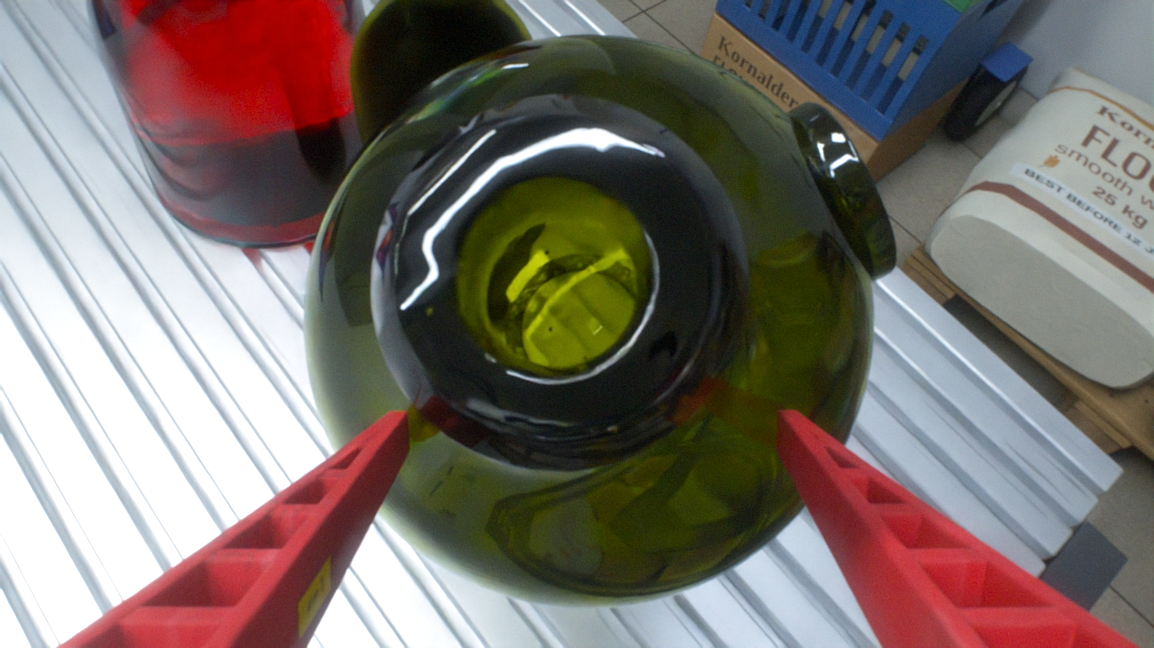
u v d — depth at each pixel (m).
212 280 0.480
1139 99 1.528
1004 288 1.245
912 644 0.101
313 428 0.442
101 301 0.451
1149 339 1.130
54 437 0.410
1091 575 0.447
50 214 0.474
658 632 0.400
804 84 1.416
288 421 0.430
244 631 0.093
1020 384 0.501
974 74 1.593
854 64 1.312
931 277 1.361
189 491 0.405
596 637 0.395
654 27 1.753
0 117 0.505
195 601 0.108
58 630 0.366
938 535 0.118
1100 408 1.246
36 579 0.376
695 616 0.409
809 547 0.431
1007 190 1.202
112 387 0.427
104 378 0.429
